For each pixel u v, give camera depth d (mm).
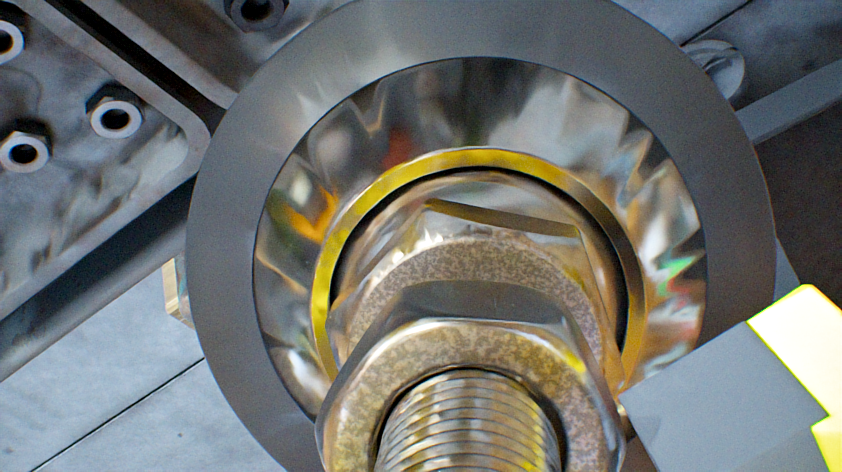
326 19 122
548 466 72
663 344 117
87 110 392
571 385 81
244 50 388
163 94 373
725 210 121
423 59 118
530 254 99
